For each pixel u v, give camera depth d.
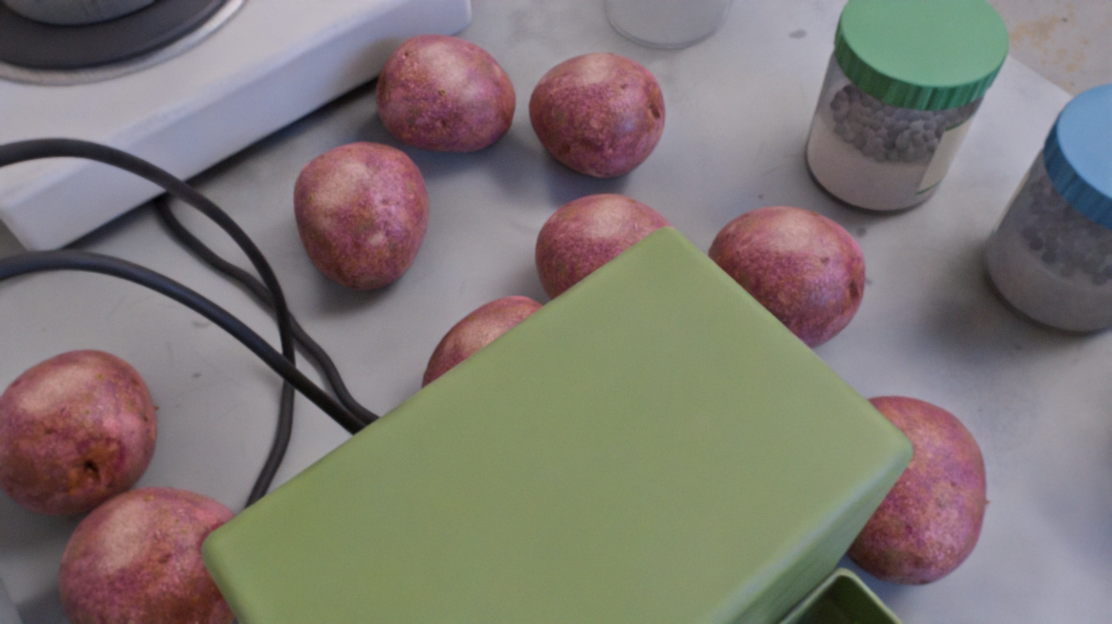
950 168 0.520
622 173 0.502
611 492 0.265
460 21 0.561
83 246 0.506
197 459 0.437
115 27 0.496
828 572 0.352
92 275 0.496
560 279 0.436
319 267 0.464
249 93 0.496
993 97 0.549
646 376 0.284
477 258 0.495
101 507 0.379
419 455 0.272
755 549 0.255
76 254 0.275
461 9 0.555
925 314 0.470
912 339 0.462
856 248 0.432
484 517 0.262
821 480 0.265
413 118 0.495
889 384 0.449
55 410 0.387
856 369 0.454
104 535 0.360
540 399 0.281
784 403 0.278
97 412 0.391
